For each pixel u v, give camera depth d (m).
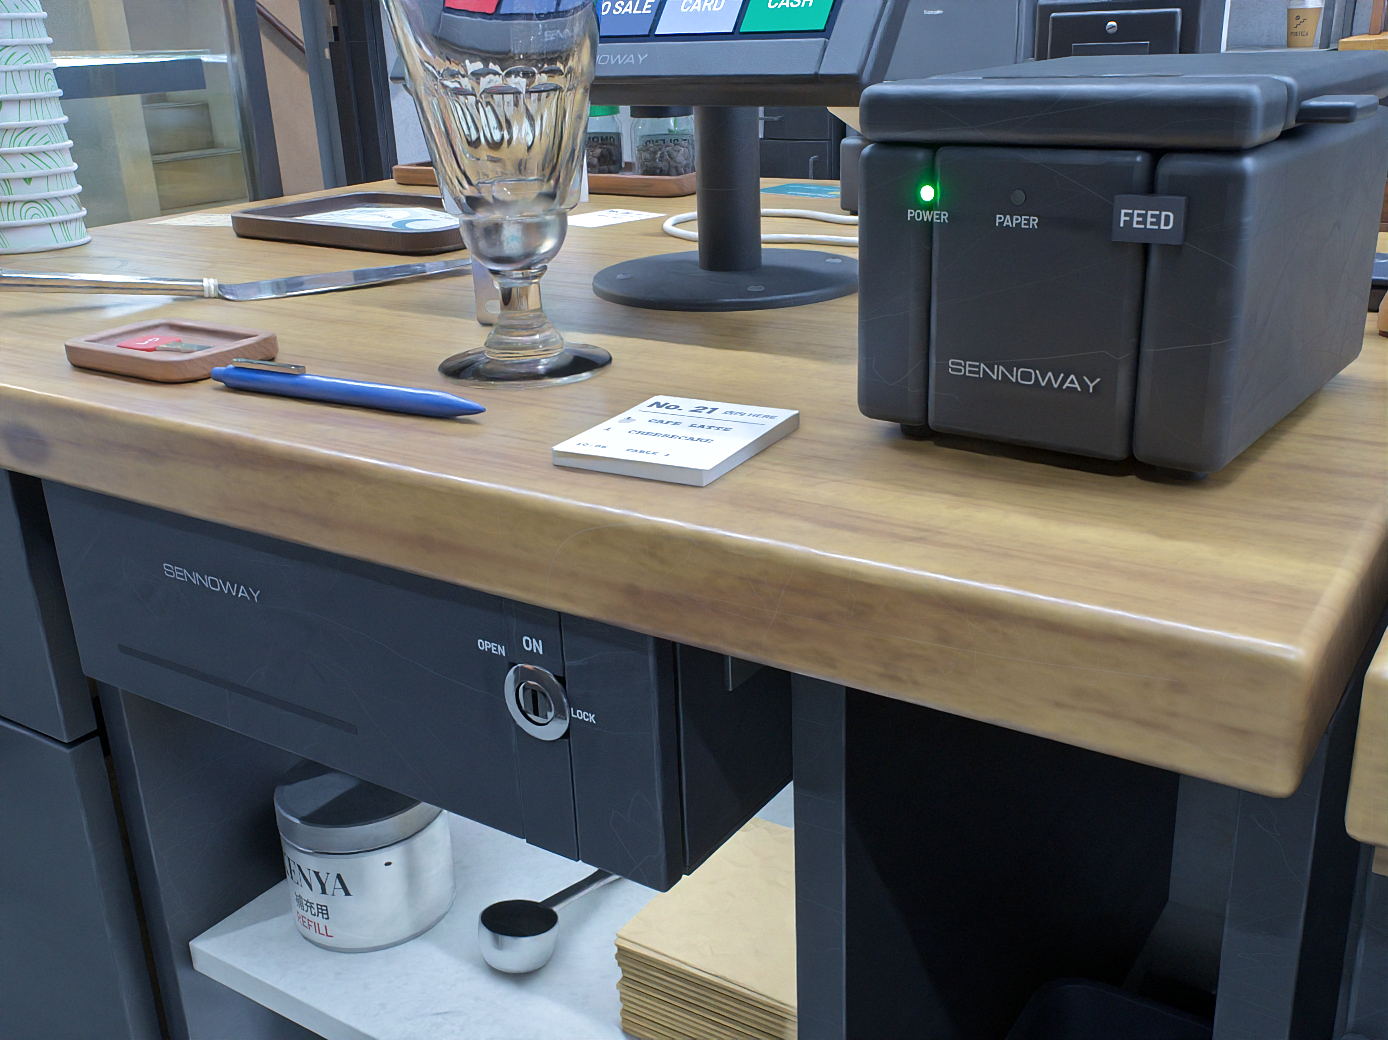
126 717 0.698
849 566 0.370
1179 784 0.885
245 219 0.951
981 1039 0.619
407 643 0.498
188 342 0.626
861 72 0.552
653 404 0.499
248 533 0.531
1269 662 0.313
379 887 0.728
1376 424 0.462
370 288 0.766
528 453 0.470
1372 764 0.307
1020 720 0.354
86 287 0.731
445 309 0.704
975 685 0.358
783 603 0.385
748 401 0.520
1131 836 0.799
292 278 0.792
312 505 0.491
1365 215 0.473
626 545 0.412
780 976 0.624
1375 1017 0.355
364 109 3.461
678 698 0.450
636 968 0.656
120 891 0.740
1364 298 0.496
